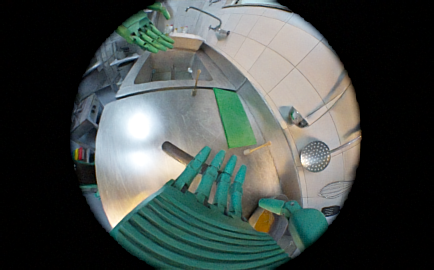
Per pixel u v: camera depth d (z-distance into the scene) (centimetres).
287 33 9.9
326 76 7.4
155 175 15.8
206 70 45.4
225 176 9.4
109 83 59.0
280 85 24.8
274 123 30.1
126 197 9.7
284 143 27.3
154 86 25.2
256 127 37.0
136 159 15.0
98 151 9.0
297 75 17.1
